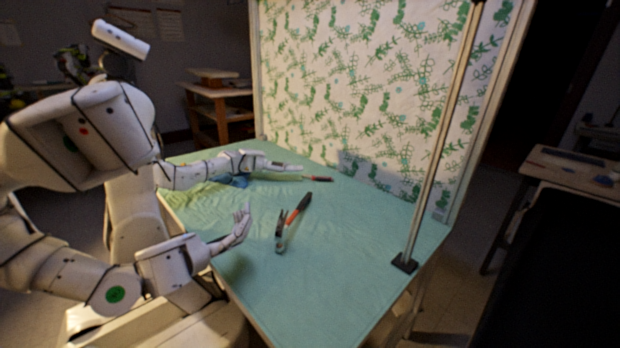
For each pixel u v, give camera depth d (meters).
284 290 0.630
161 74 3.188
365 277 0.677
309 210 0.955
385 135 1.022
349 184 1.157
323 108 1.229
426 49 0.819
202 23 3.302
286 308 0.586
